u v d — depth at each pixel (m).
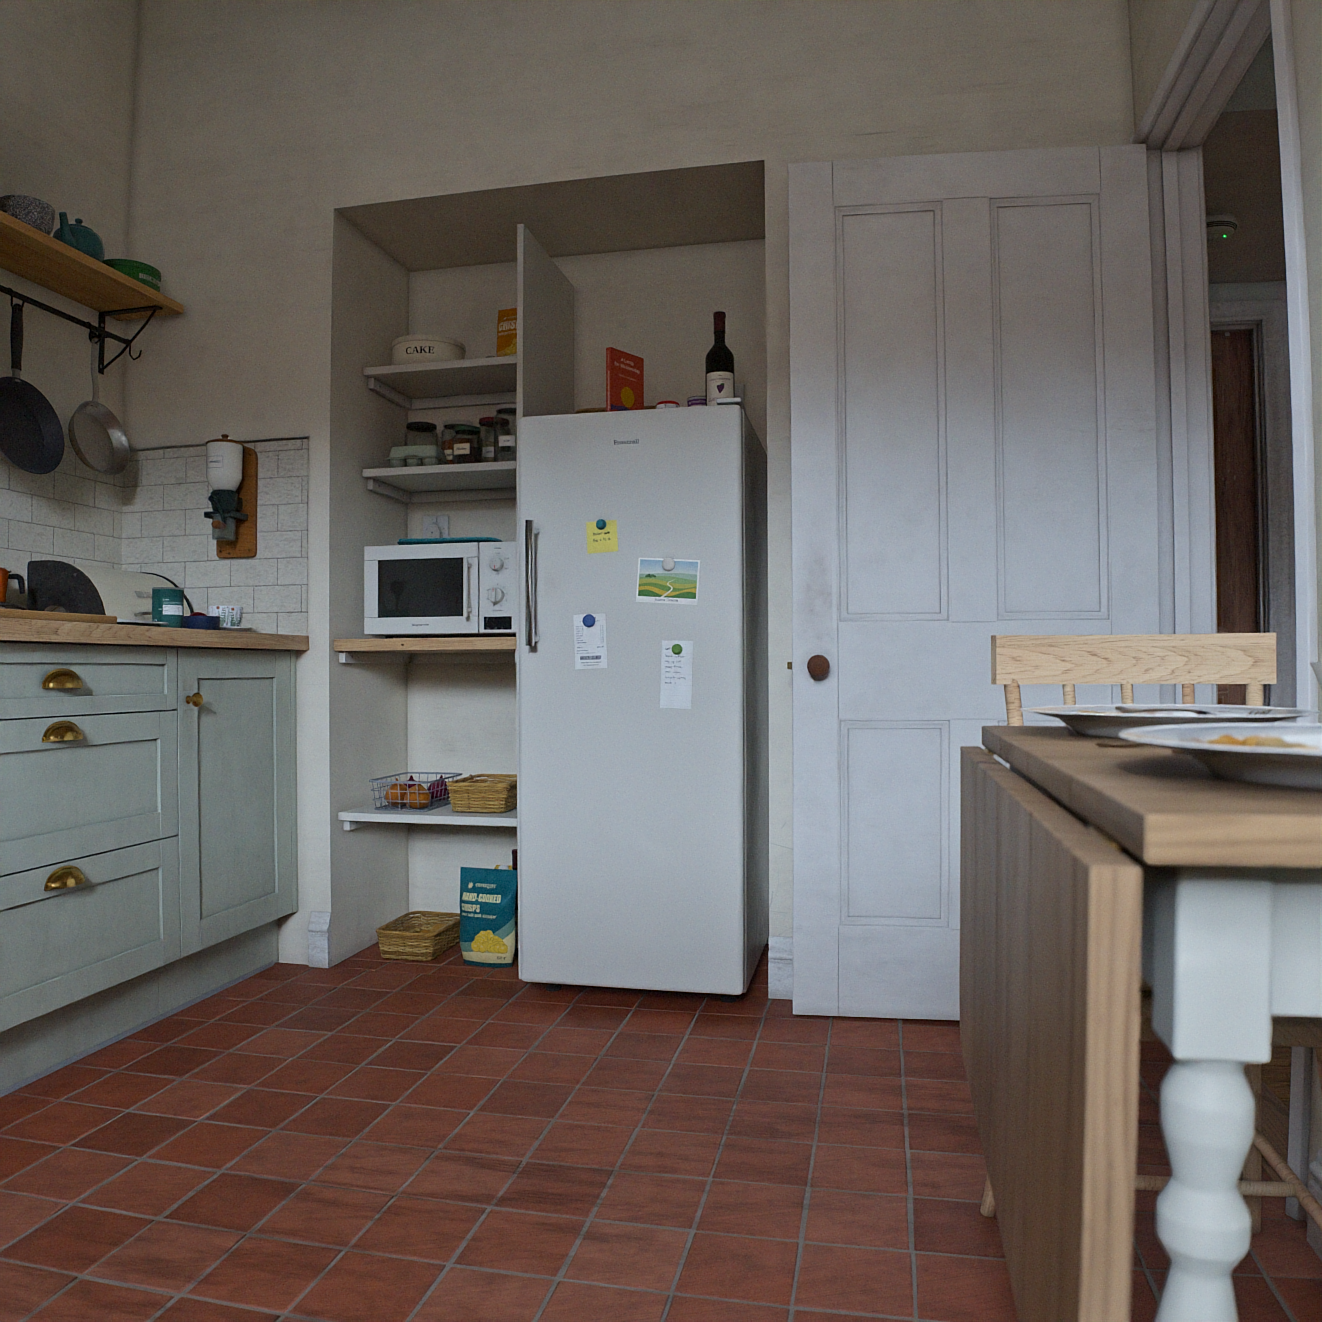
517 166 2.655
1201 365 2.246
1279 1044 1.006
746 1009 2.411
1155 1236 1.390
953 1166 1.621
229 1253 1.365
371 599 2.814
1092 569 2.260
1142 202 2.233
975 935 0.938
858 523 2.340
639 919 2.408
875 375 2.336
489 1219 1.469
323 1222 1.451
